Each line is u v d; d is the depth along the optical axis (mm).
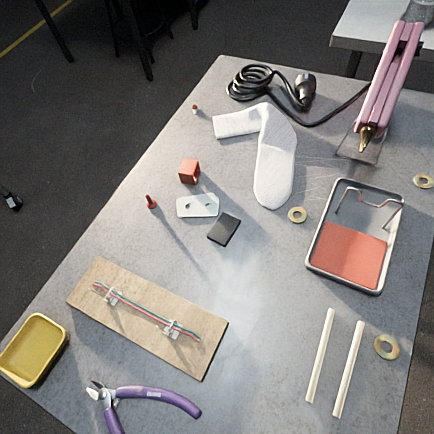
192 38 1994
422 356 931
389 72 335
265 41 1877
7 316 1164
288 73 551
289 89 496
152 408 308
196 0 2007
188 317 342
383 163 426
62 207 1404
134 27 1534
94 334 354
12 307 1180
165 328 337
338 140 457
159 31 2089
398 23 347
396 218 375
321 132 469
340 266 354
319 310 337
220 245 392
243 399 303
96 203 1391
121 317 351
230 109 521
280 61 1758
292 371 310
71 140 1631
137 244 408
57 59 2064
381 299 335
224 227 398
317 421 286
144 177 467
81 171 1505
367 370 302
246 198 424
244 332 335
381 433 276
